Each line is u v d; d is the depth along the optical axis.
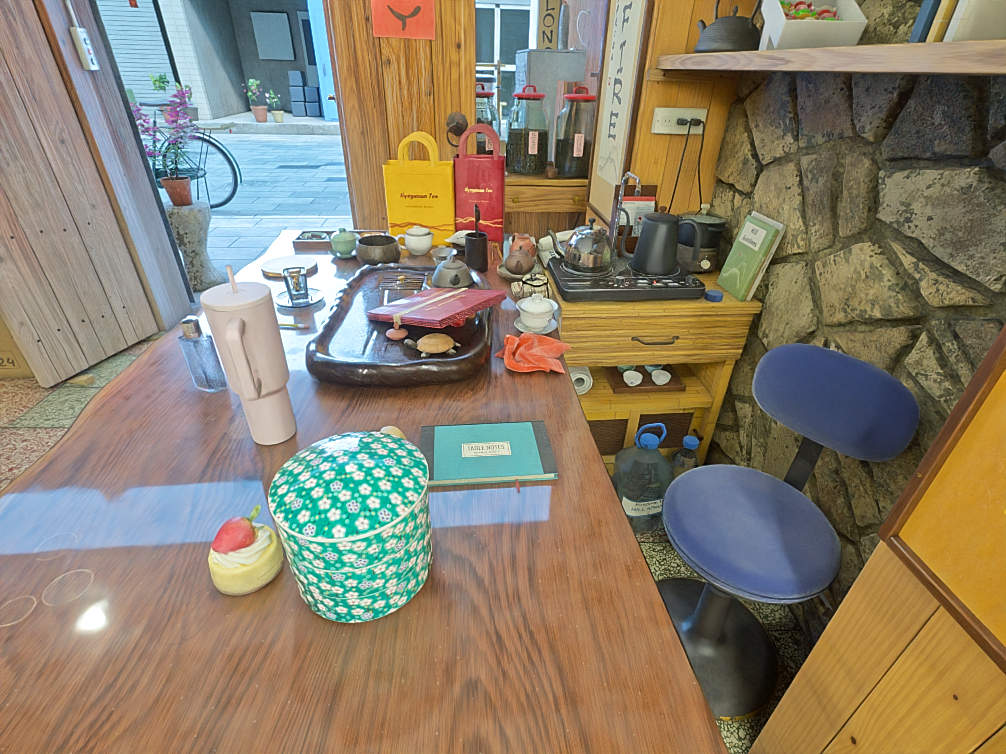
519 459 0.760
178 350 1.043
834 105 1.170
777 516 1.061
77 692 0.479
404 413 0.874
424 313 0.991
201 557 0.612
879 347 1.061
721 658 1.246
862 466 1.127
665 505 1.104
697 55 1.256
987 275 0.840
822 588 0.945
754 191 1.480
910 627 0.677
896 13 0.997
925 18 0.688
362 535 0.469
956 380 0.920
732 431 1.672
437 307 1.019
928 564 0.636
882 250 1.072
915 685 0.672
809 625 1.315
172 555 0.613
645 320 1.438
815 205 1.247
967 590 0.588
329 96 2.277
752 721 1.163
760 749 1.036
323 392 0.924
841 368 1.004
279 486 0.512
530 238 1.706
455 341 1.013
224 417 0.852
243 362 0.654
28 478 0.718
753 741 1.128
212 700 0.476
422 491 0.518
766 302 1.428
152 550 0.619
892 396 0.945
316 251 1.609
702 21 1.387
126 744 0.444
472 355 0.943
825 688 0.842
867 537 1.116
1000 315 0.844
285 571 0.598
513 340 1.017
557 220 2.636
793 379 1.076
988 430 0.559
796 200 1.306
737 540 1.001
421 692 0.486
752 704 1.176
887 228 1.060
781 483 1.147
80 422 0.831
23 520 0.653
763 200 1.432
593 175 2.076
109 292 2.390
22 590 0.568
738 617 1.353
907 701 0.685
